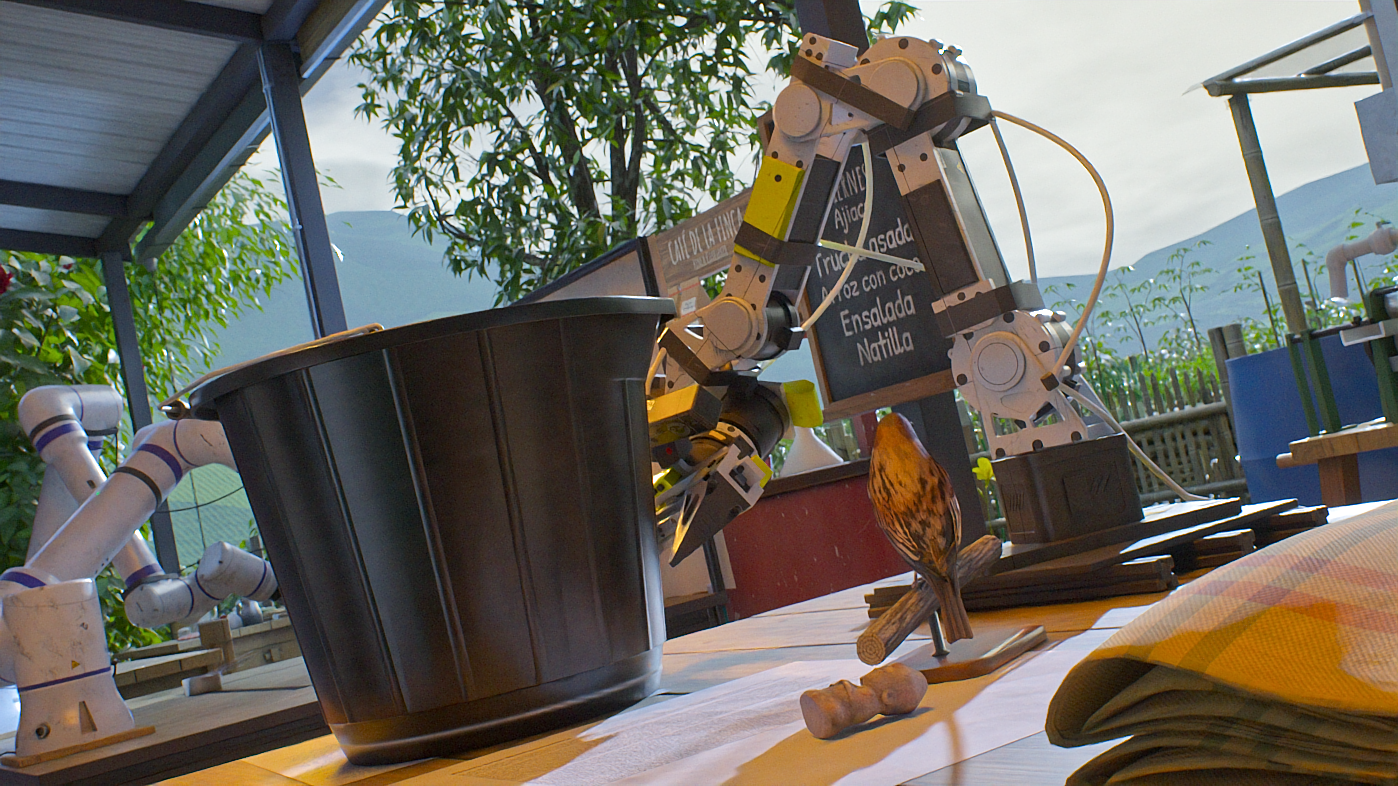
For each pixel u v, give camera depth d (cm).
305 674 359.6
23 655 278.8
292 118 639.6
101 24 649.6
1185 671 46.1
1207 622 48.1
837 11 339.1
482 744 99.5
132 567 368.1
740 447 127.1
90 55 682.9
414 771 96.1
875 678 75.2
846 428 1751.4
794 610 150.1
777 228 127.3
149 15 619.7
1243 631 47.1
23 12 636.3
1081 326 114.8
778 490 345.7
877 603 124.8
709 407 121.8
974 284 119.5
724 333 129.4
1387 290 353.3
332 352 96.5
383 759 101.6
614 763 81.2
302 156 638.5
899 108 121.1
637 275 336.3
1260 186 699.2
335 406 98.5
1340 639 45.6
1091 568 103.3
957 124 124.1
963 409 339.6
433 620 98.6
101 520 316.5
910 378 327.8
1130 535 113.2
